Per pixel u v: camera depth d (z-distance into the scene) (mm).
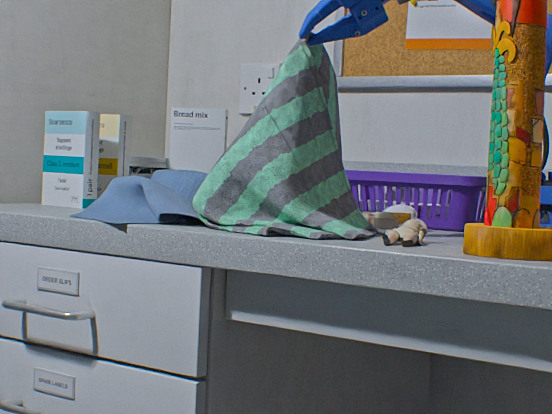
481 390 1599
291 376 1291
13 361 1348
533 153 983
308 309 1106
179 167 1745
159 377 1190
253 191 1163
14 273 1346
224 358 1186
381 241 1131
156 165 1671
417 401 1548
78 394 1273
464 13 1601
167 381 1182
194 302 1157
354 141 1738
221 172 1174
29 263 1328
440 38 1626
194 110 1741
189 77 1962
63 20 1781
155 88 1969
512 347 965
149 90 1957
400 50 1671
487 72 1579
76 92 1815
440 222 1409
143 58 1939
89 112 1531
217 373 1178
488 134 1591
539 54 984
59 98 1785
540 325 948
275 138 1154
